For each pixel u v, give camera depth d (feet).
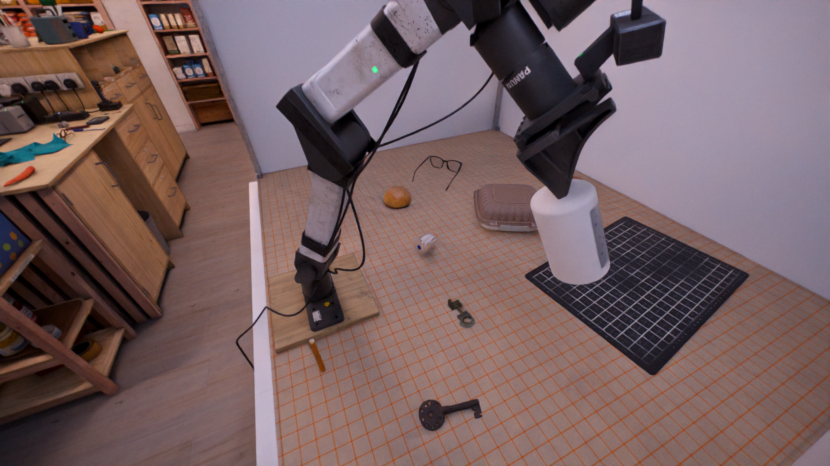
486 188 3.074
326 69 1.196
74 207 4.279
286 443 1.569
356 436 1.587
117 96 7.092
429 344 1.993
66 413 4.358
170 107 12.847
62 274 4.285
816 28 1.935
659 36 0.758
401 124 4.397
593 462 1.476
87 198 4.587
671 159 2.869
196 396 4.503
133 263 5.243
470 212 3.178
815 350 1.899
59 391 4.281
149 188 6.656
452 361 1.898
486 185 3.120
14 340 3.873
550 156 1.141
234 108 3.422
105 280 4.861
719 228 2.674
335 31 3.448
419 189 3.577
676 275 2.406
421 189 3.576
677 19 2.552
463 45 4.127
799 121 2.101
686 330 2.020
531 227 2.754
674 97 2.717
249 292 6.075
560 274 1.458
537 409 1.669
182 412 4.332
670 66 2.683
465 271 2.508
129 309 5.290
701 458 1.479
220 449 3.965
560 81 1.019
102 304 4.768
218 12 2.973
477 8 0.918
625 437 1.555
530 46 0.984
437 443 1.554
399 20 1.026
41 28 5.886
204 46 12.586
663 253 2.608
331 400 1.731
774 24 2.086
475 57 4.290
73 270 4.406
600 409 1.661
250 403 4.407
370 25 1.071
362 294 2.276
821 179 2.081
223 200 8.885
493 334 2.040
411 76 1.265
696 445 1.521
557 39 3.618
